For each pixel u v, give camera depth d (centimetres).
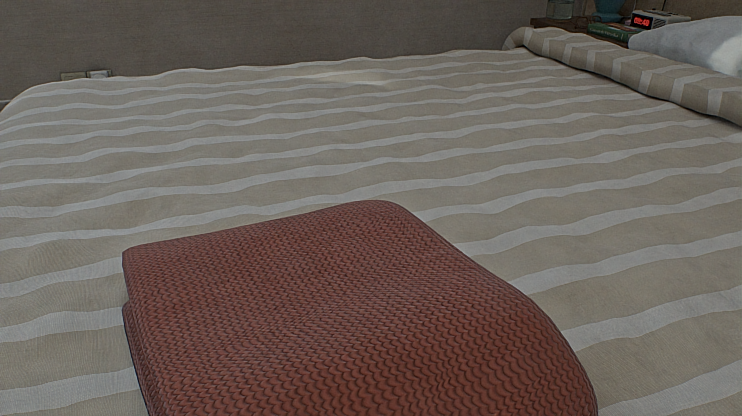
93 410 43.4
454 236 66.8
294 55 230.5
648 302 55.8
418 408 35.2
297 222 55.3
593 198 75.1
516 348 38.9
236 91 116.3
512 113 106.8
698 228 69.6
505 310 41.2
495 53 150.9
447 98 115.8
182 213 70.9
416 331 39.1
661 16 192.6
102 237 65.3
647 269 60.4
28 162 83.7
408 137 95.2
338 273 48.3
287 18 223.3
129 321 48.0
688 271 60.2
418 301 42.4
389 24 238.8
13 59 196.6
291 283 47.0
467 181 81.6
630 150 91.8
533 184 79.1
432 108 109.4
